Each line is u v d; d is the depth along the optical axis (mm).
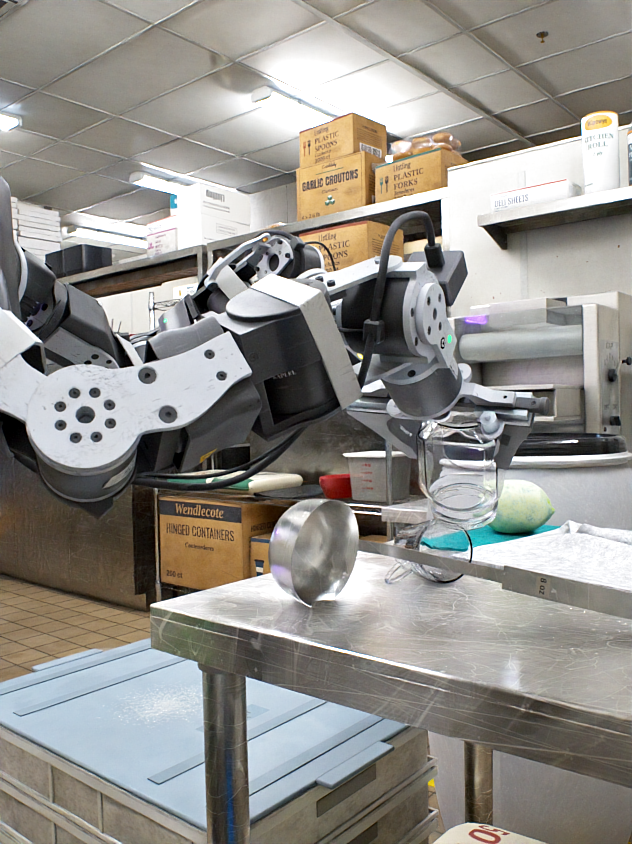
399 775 1089
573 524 933
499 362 2677
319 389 465
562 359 2529
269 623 621
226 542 3414
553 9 3948
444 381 541
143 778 949
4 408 386
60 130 5521
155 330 906
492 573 649
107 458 385
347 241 3014
